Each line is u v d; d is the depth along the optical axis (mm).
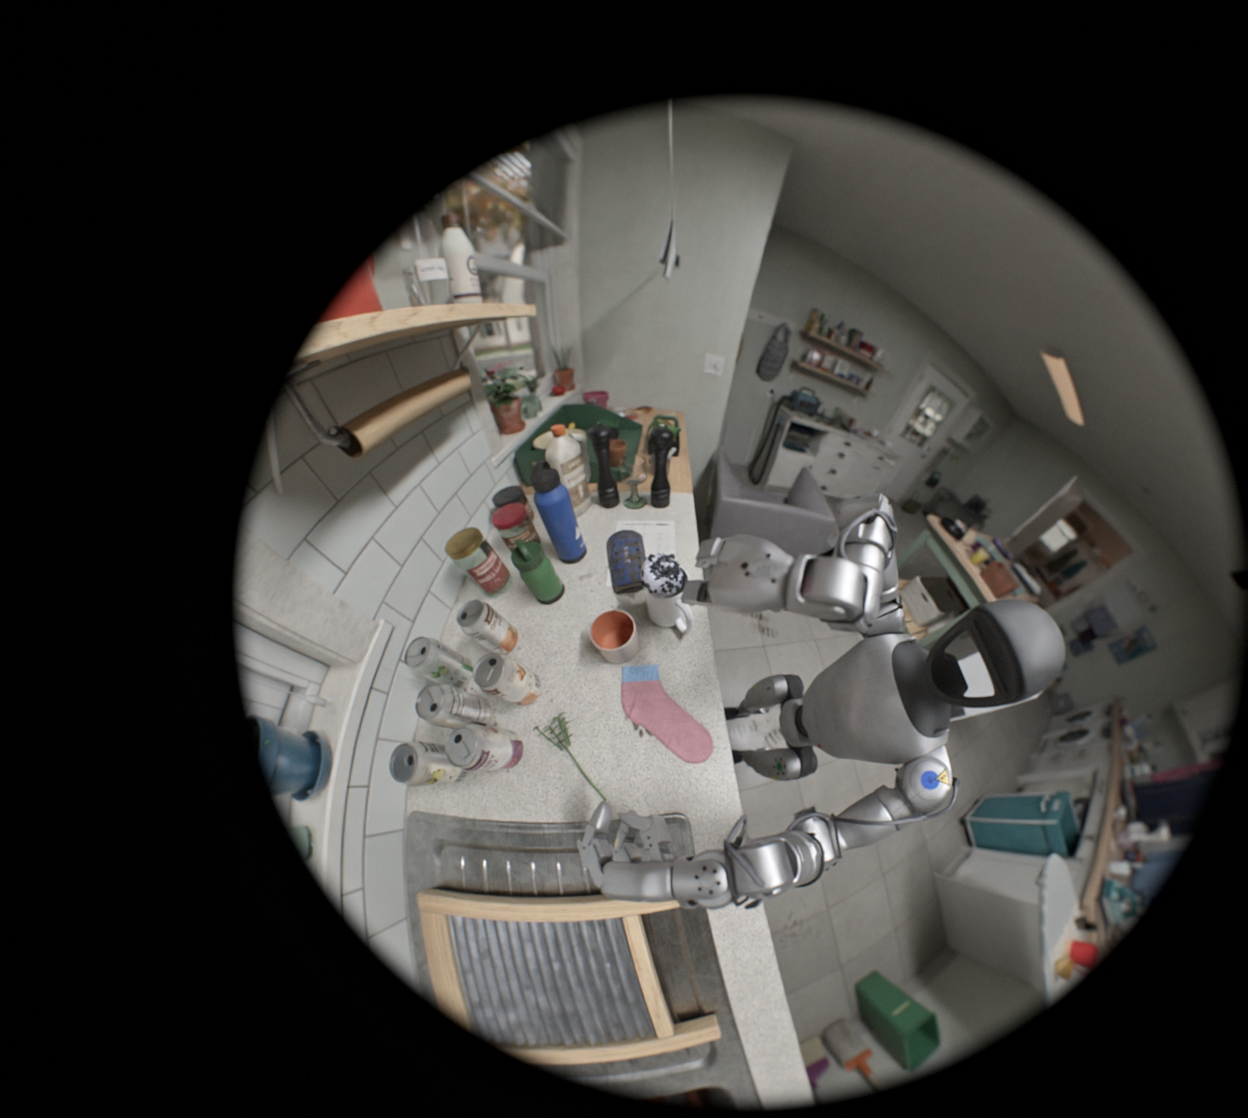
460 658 293
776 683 697
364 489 144
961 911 610
